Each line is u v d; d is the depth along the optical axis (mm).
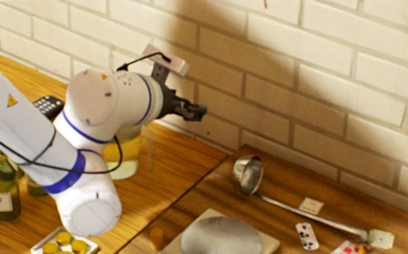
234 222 1978
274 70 2106
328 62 2011
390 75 1937
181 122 2352
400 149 2009
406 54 1895
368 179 2099
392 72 1931
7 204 2053
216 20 2136
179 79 2289
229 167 2166
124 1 2271
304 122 2128
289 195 2093
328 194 2099
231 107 2233
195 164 2254
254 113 2200
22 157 1561
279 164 2179
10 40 2585
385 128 2008
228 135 2281
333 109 2064
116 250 2018
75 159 1631
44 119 1589
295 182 2129
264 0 2031
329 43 1987
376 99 1984
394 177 2056
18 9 2510
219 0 2106
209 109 2277
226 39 2144
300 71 2065
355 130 2052
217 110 2263
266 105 2167
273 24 2047
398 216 2046
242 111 2219
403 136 1990
